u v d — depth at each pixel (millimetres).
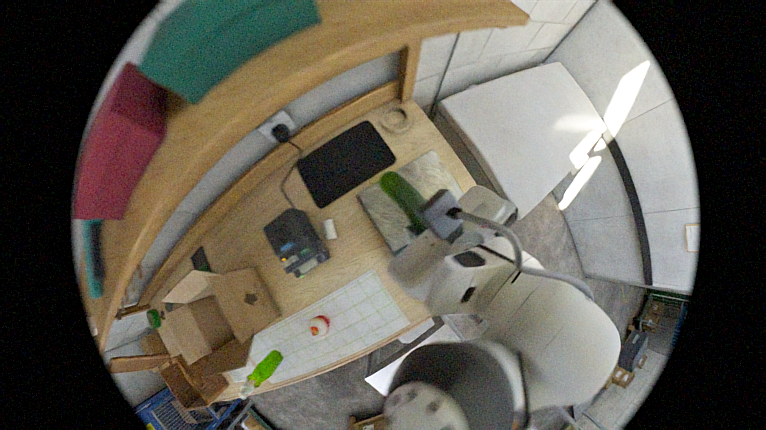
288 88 120
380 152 577
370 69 448
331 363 532
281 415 1311
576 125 642
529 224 1465
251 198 572
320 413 1326
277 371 524
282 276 554
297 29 114
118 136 58
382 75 496
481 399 66
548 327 100
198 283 359
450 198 189
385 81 530
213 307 494
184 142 111
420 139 585
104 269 100
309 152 583
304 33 118
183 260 555
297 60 115
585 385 59
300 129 527
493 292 149
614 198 834
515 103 643
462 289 155
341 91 477
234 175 494
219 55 90
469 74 707
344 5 121
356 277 554
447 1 123
